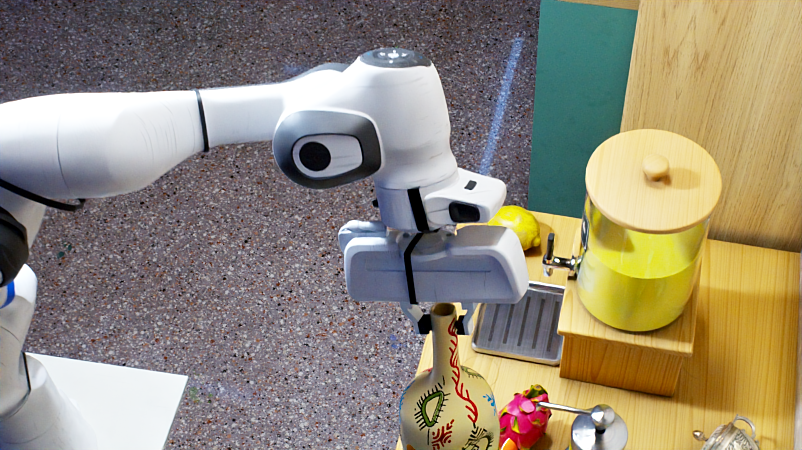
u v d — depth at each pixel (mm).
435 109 1124
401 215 1157
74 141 1140
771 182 1869
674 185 1527
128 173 1162
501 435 1704
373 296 1245
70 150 1141
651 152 1565
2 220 1186
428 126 1122
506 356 1841
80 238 3191
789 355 1831
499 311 1899
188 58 3637
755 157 1833
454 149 3353
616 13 2439
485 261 1182
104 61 3641
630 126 1843
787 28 1617
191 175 3324
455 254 1174
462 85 3519
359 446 2758
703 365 1825
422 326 1253
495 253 1162
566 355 1763
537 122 2759
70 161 1144
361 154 1120
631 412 1777
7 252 1198
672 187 1525
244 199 3260
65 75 3607
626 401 1789
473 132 3393
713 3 1612
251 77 3573
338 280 3070
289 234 3175
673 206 1504
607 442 1610
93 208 3258
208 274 3097
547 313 1893
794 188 1868
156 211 3243
